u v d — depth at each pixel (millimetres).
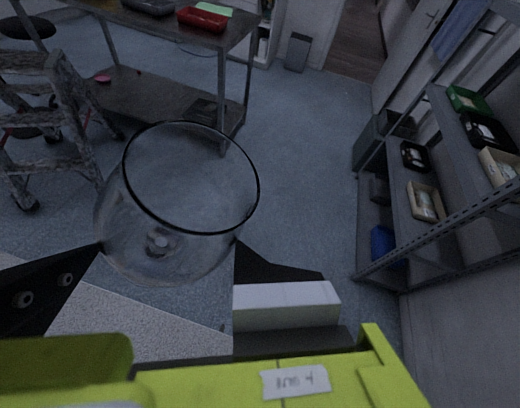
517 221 738
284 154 2071
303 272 93
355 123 2614
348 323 1287
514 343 794
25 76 2102
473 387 871
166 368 68
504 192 677
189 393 58
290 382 61
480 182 810
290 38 2860
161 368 68
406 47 2445
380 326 1307
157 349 369
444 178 1400
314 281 85
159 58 2736
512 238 913
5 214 1322
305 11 2862
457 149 928
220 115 1510
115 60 2104
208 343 386
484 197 736
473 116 1079
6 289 81
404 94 2391
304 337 73
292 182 1876
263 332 74
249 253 117
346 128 2517
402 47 2562
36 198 1412
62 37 2640
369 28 5290
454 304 1060
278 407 56
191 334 389
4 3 2286
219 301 1240
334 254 1538
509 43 1258
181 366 68
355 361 68
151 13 1222
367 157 1930
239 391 59
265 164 1949
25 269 94
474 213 760
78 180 1540
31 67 1005
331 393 59
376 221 1651
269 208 1675
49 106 1882
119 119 1972
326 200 1821
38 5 2551
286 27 3049
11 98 1269
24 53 1060
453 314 1048
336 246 1579
